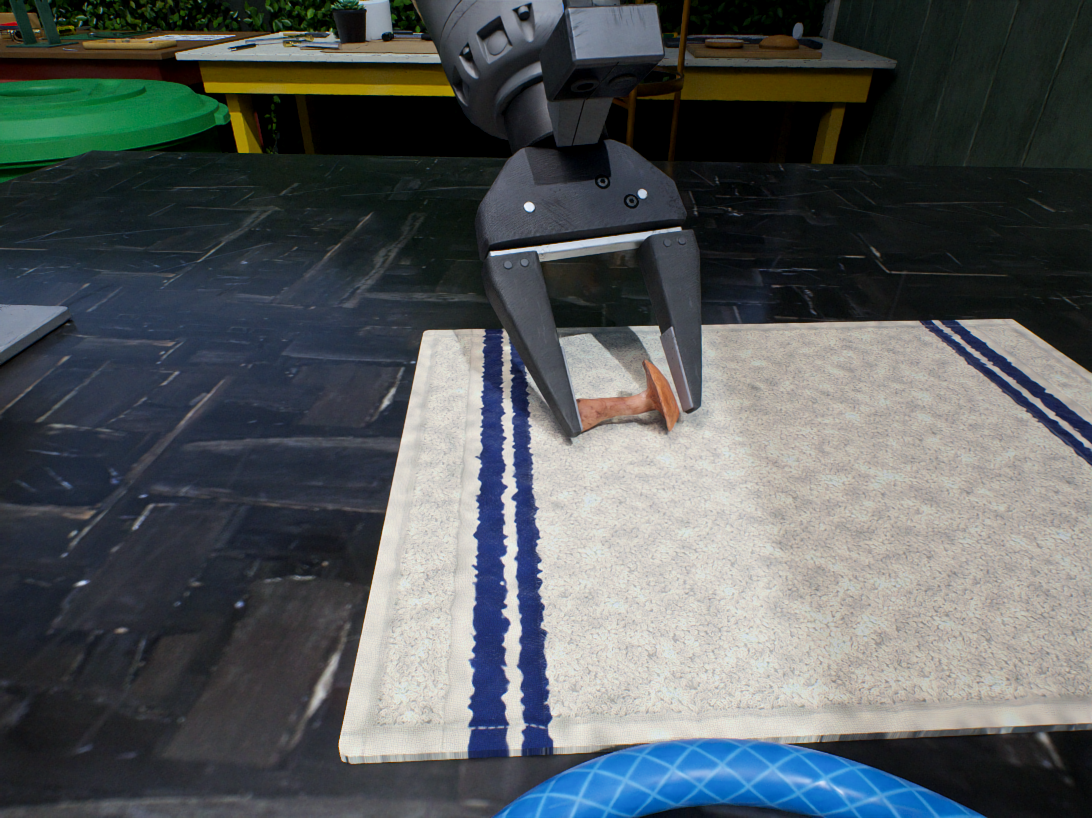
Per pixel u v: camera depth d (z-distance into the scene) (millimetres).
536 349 330
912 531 292
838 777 190
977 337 447
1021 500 309
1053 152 1204
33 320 453
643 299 508
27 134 1054
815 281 538
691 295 354
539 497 310
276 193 746
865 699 225
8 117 1068
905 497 311
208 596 266
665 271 353
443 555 280
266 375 411
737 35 2295
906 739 217
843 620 252
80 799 201
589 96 317
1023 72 1298
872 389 391
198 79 2153
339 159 880
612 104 2636
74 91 1293
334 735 218
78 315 482
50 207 700
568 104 324
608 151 358
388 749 210
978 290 524
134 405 383
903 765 210
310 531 297
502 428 357
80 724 221
